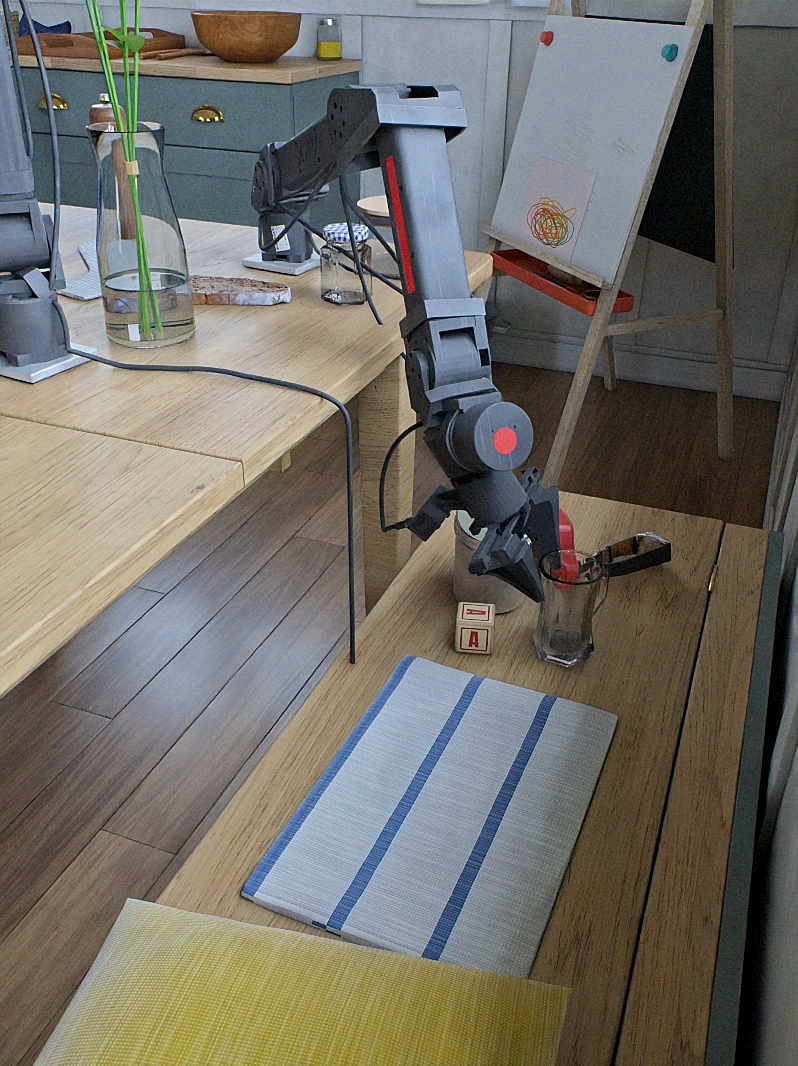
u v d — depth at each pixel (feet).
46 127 9.214
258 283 3.717
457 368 2.951
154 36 9.856
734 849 2.620
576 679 3.236
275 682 5.568
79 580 1.984
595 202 7.029
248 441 2.578
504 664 3.300
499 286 9.861
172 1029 1.804
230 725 5.248
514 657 3.335
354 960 1.996
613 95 6.885
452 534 4.058
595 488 7.721
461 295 2.961
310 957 1.988
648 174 6.561
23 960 4.009
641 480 7.854
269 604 6.250
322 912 2.395
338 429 8.649
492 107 9.057
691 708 3.117
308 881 2.478
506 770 2.837
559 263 7.275
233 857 2.572
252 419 2.704
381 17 9.081
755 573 3.826
